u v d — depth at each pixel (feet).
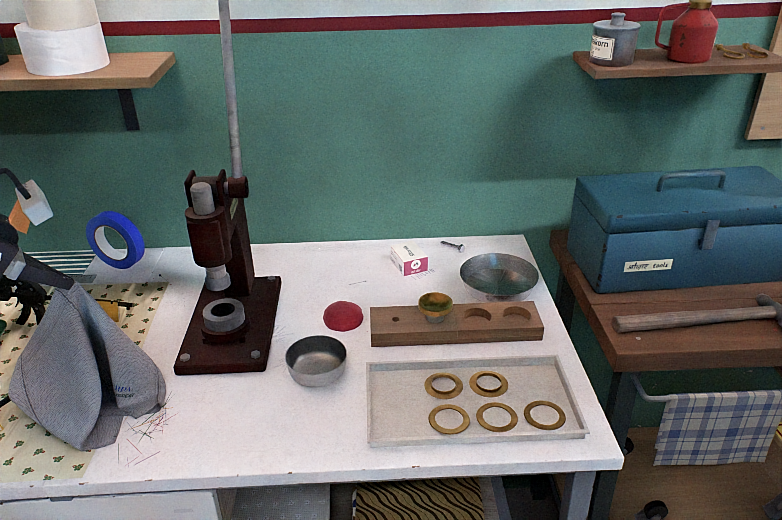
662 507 4.816
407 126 4.367
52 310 3.054
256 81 4.171
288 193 4.584
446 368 3.550
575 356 3.628
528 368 3.539
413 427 3.184
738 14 4.089
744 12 4.085
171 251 4.701
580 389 3.402
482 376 3.490
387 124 4.354
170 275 4.425
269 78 4.165
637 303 3.993
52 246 4.723
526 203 4.704
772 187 4.087
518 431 3.150
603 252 3.936
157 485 2.973
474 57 4.151
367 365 3.503
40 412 3.132
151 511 3.178
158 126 4.297
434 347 3.716
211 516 3.217
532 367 3.545
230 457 3.054
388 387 3.429
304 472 2.974
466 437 3.056
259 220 4.684
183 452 3.086
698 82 4.300
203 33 4.008
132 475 2.977
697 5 3.733
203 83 4.164
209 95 4.205
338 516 5.274
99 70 3.699
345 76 4.178
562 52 4.159
